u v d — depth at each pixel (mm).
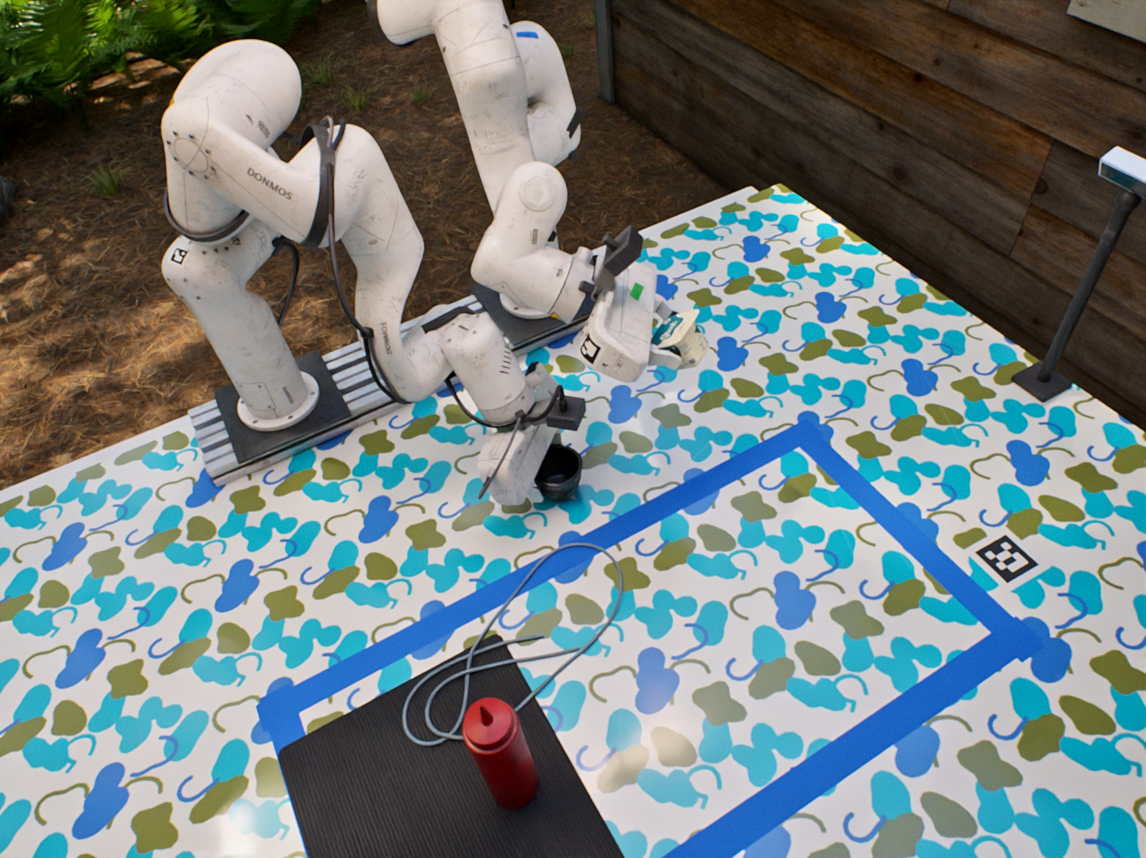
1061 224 1916
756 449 1201
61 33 3505
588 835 866
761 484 1158
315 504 1203
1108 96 1696
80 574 1155
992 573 1033
